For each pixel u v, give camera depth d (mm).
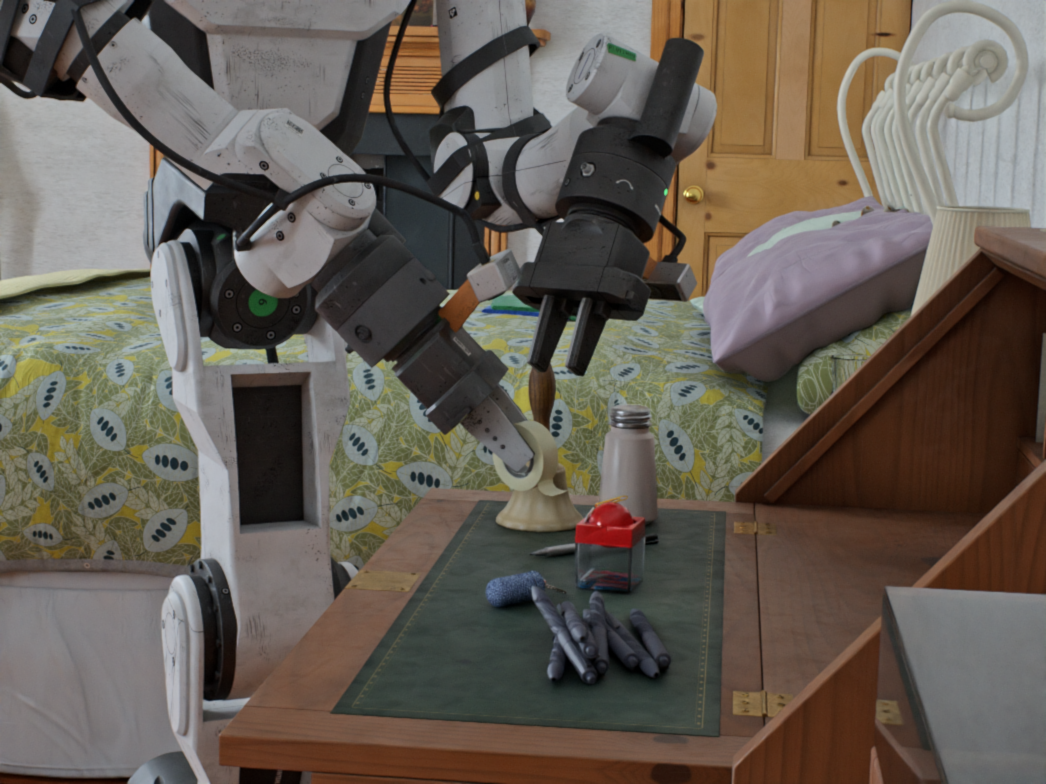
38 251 5589
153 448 2896
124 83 1370
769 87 5262
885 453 1756
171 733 3023
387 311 1400
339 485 2855
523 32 1776
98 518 2919
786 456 1768
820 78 5239
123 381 2951
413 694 1152
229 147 1379
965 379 1736
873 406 1751
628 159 1485
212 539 1787
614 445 1645
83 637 3014
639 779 1044
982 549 978
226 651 1719
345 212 1388
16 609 3025
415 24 5292
